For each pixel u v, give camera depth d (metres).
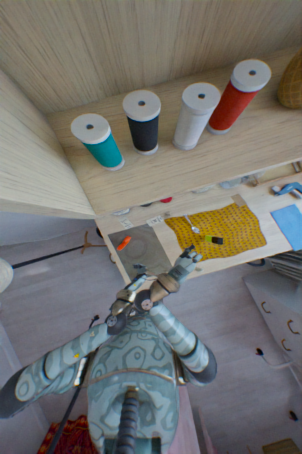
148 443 0.313
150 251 0.609
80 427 1.242
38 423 1.273
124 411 0.303
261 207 0.617
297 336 0.940
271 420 1.327
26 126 0.108
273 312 1.084
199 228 0.613
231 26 0.129
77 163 0.159
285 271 1.164
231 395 1.336
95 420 0.315
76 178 0.157
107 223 0.615
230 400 1.334
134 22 0.109
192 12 0.113
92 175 0.159
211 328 1.358
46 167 0.107
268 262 1.380
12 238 0.877
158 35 0.121
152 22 0.112
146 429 0.311
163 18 0.112
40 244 1.389
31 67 0.118
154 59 0.138
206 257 0.608
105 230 0.614
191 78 0.162
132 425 0.282
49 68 0.122
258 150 0.159
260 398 1.335
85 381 0.362
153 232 0.612
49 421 1.330
